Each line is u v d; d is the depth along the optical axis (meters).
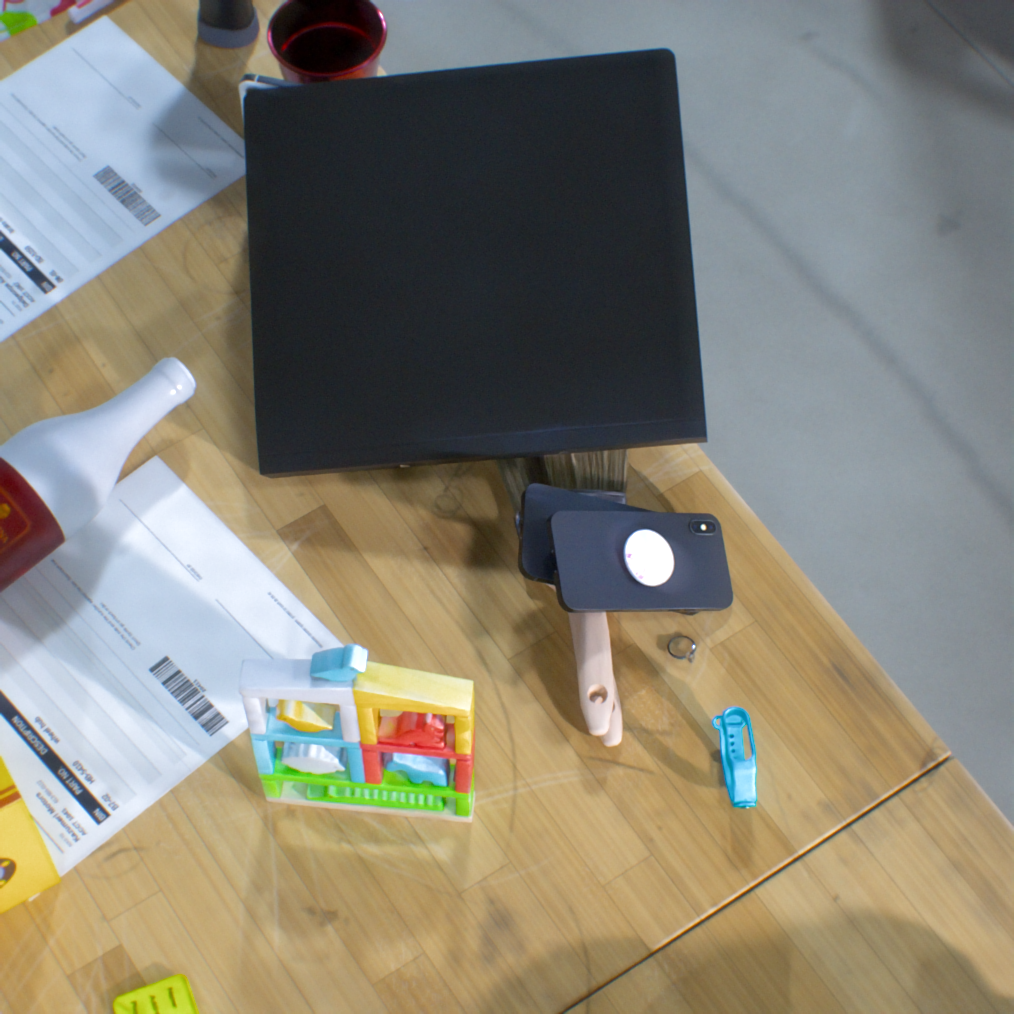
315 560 1.583
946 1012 1.420
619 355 1.557
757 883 1.467
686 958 1.436
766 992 1.425
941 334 2.672
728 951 1.439
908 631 2.464
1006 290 2.708
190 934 1.438
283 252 1.598
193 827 1.476
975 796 1.498
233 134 1.781
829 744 1.516
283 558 1.583
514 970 1.430
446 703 1.322
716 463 2.571
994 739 2.397
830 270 2.717
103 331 1.681
